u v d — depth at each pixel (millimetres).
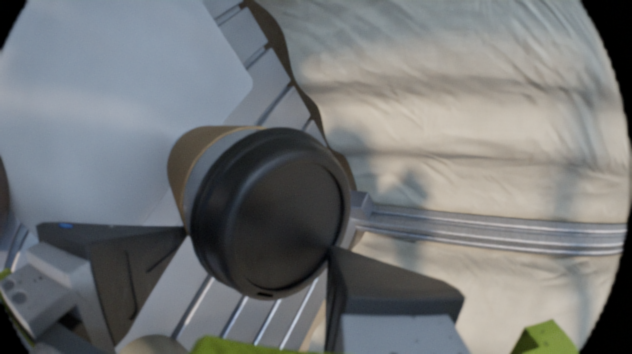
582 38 132
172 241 98
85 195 173
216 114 270
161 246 89
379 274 64
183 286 250
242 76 291
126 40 186
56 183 152
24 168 128
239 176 79
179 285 247
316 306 440
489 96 262
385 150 396
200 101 253
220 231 77
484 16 200
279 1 295
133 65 196
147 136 214
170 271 239
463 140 312
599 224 241
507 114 263
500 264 367
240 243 83
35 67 124
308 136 100
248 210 83
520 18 177
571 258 294
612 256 214
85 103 167
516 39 190
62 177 157
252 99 311
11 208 117
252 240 86
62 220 156
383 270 69
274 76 336
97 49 167
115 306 60
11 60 98
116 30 177
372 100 354
